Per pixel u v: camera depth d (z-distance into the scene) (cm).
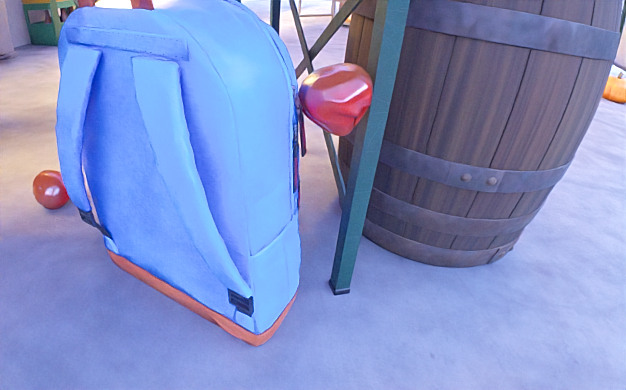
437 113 49.0
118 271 62.2
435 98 48.2
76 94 37.6
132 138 41.0
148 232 50.3
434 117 49.6
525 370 47.8
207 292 50.0
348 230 51.7
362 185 47.5
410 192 58.1
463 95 46.0
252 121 32.7
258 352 50.3
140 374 46.6
